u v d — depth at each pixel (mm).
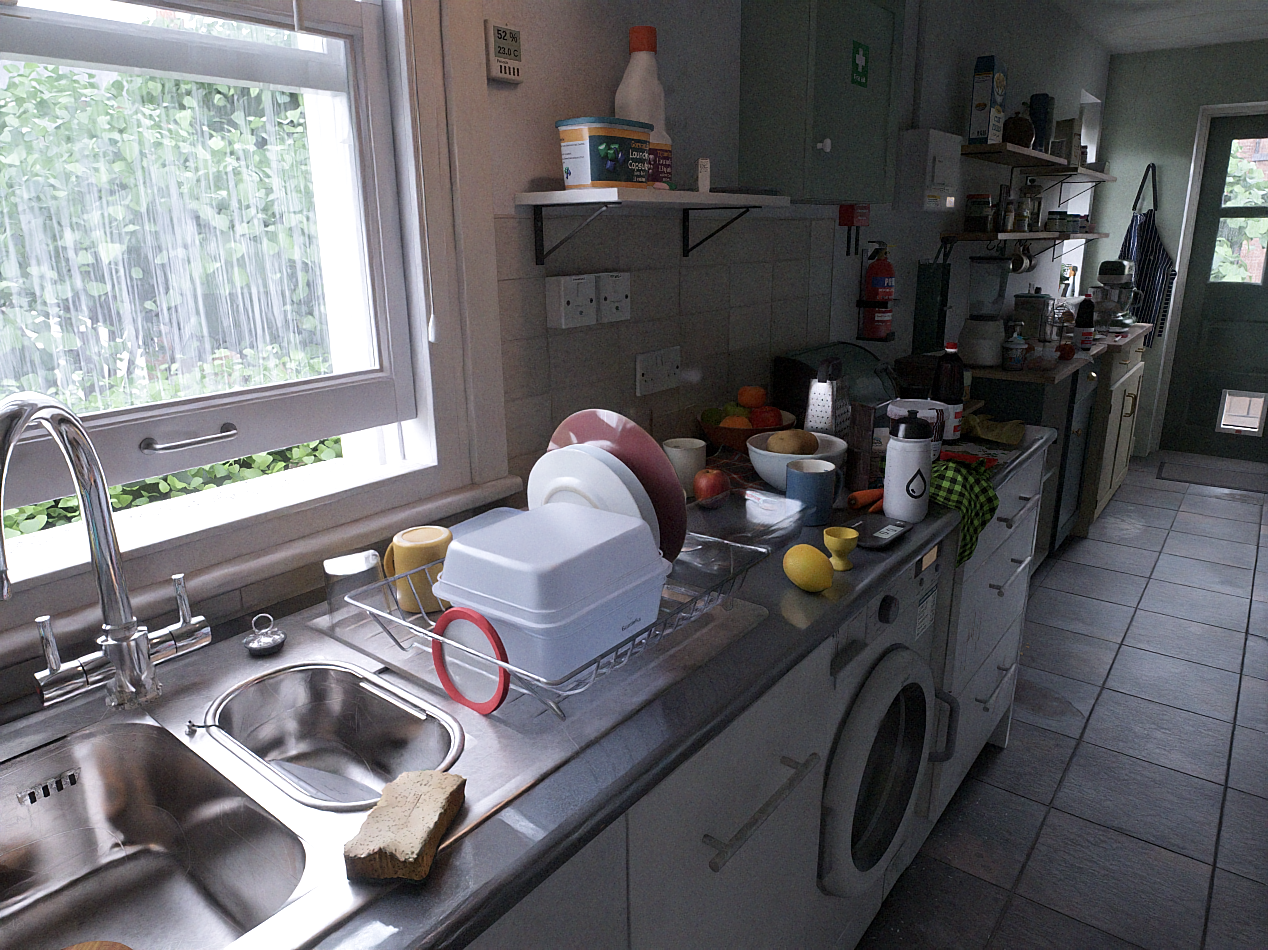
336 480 1250
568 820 695
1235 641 2825
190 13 970
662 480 1018
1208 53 4463
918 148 2472
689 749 816
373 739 920
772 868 1090
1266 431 4871
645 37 1376
